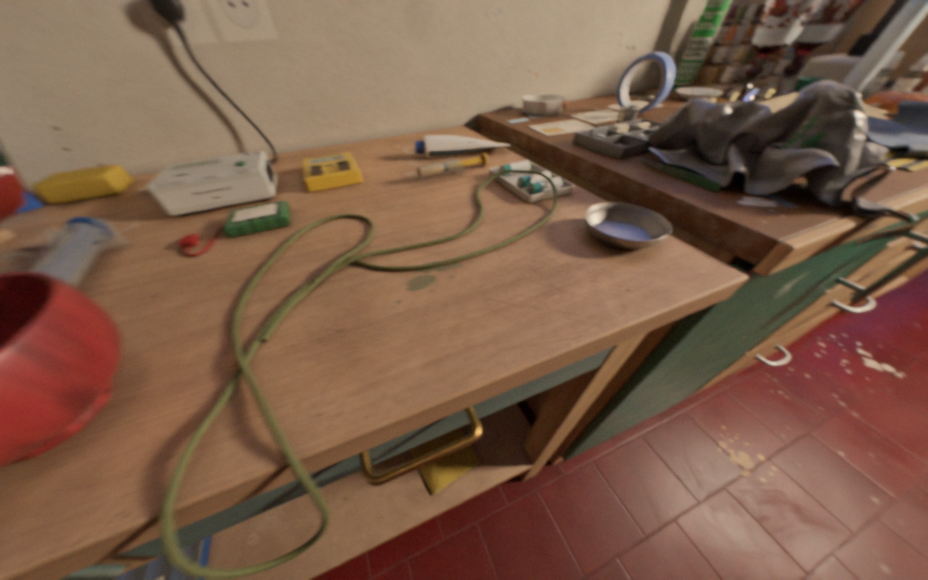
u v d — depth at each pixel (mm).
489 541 731
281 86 490
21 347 127
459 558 710
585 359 312
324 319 226
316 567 576
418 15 496
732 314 367
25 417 129
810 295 492
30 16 359
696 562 688
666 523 743
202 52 431
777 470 818
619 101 579
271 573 573
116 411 177
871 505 753
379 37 496
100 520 137
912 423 894
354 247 300
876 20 919
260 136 524
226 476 148
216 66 446
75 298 155
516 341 203
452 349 200
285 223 333
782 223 264
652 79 753
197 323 229
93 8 372
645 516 755
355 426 164
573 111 614
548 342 201
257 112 500
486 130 625
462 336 208
